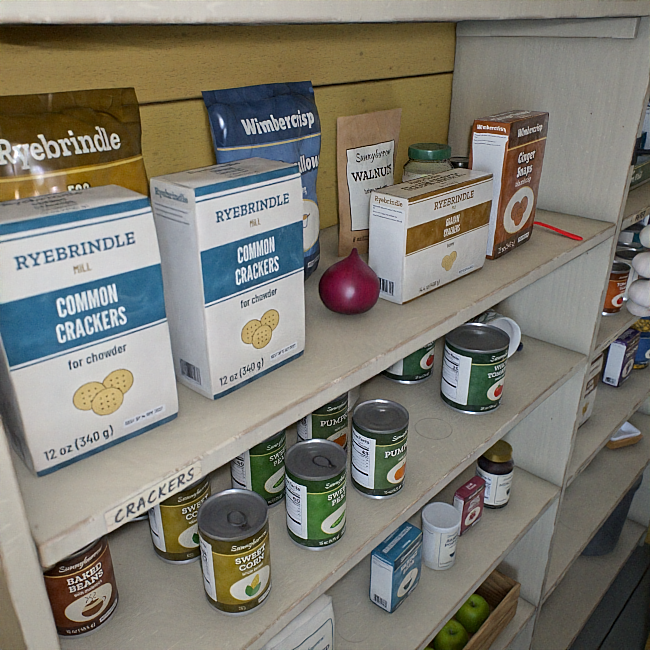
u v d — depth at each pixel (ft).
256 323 1.984
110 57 2.404
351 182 2.990
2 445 1.281
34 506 1.539
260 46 2.891
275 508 2.762
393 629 3.443
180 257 1.800
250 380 2.044
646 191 4.286
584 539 5.647
